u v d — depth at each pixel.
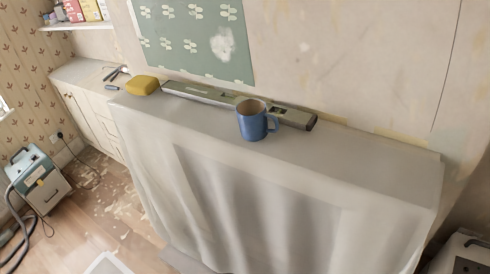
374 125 0.772
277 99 0.916
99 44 2.001
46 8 1.960
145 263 1.731
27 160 1.914
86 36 2.041
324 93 0.802
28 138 2.168
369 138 0.776
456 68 0.536
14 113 1.994
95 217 2.056
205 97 0.972
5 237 1.882
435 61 0.559
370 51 0.644
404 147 0.730
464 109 0.579
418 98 0.643
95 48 2.075
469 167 0.656
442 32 0.508
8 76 1.863
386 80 0.667
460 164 0.670
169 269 1.687
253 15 0.760
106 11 1.391
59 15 1.765
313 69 0.771
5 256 1.804
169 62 1.092
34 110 2.160
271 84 0.890
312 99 0.840
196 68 1.030
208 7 0.820
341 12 0.621
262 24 0.764
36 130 2.224
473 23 0.453
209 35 0.893
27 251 1.835
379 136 0.776
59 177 2.059
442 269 0.959
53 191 2.030
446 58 0.538
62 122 2.450
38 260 1.770
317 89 0.807
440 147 0.683
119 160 2.313
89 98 1.849
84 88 1.785
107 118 1.879
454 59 0.527
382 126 0.758
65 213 2.112
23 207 2.204
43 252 1.825
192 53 0.990
